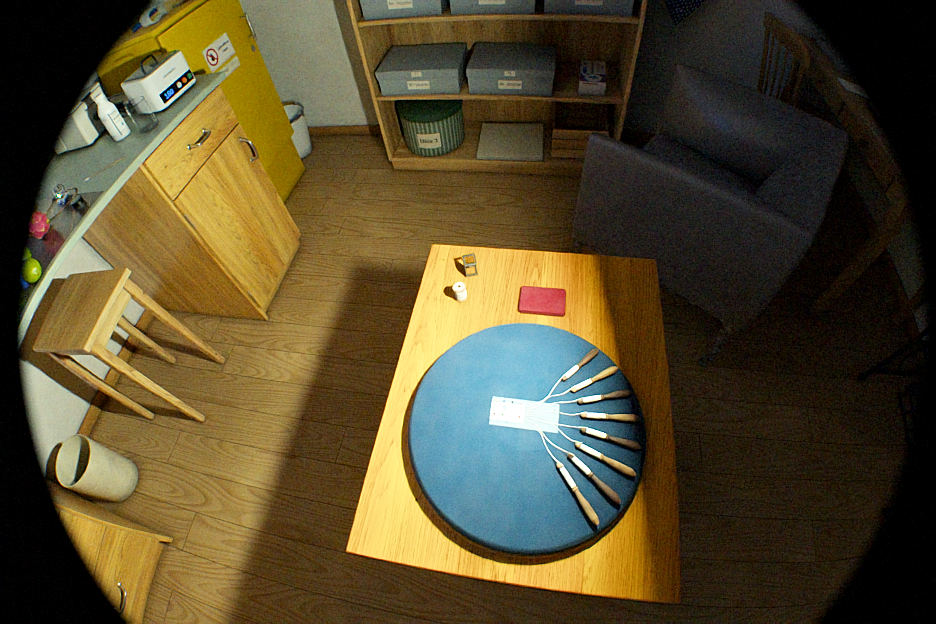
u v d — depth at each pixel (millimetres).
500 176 2214
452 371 759
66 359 1148
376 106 1963
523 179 2185
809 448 1297
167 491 1386
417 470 674
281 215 1779
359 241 2018
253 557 1251
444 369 768
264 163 1957
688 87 1399
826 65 1381
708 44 1782
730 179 1362
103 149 1094
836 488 1209
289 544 1271
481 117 2338
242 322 1795
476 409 696
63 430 1400
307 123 2560
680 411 1421
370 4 1573
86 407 1524
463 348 791
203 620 1140
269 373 1638
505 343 782
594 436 663
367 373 1604
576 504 616
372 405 1527
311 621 1141
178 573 1223
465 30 1929
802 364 1472
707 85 1352
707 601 1088
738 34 1703
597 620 1096
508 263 946
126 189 1159
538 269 929
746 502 1230
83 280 1169
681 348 1558
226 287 1590
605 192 1265
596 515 600
